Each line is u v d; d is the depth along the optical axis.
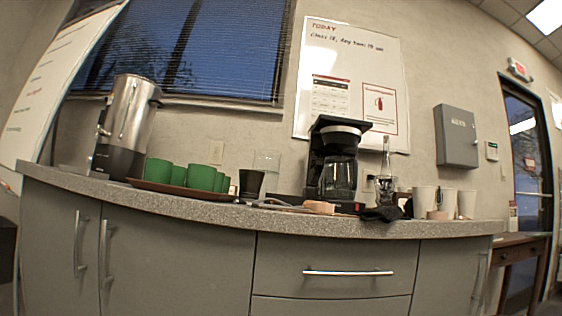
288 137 1.110
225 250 0.439
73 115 1.054
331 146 0.806
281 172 1.075
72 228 0.413
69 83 0.620
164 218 0.442
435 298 0.439
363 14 1.310
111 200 0.401
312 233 0.419
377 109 1.158
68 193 0.429
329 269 0.444
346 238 0.459
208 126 1.095
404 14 1.351
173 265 0.424
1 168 0.519
